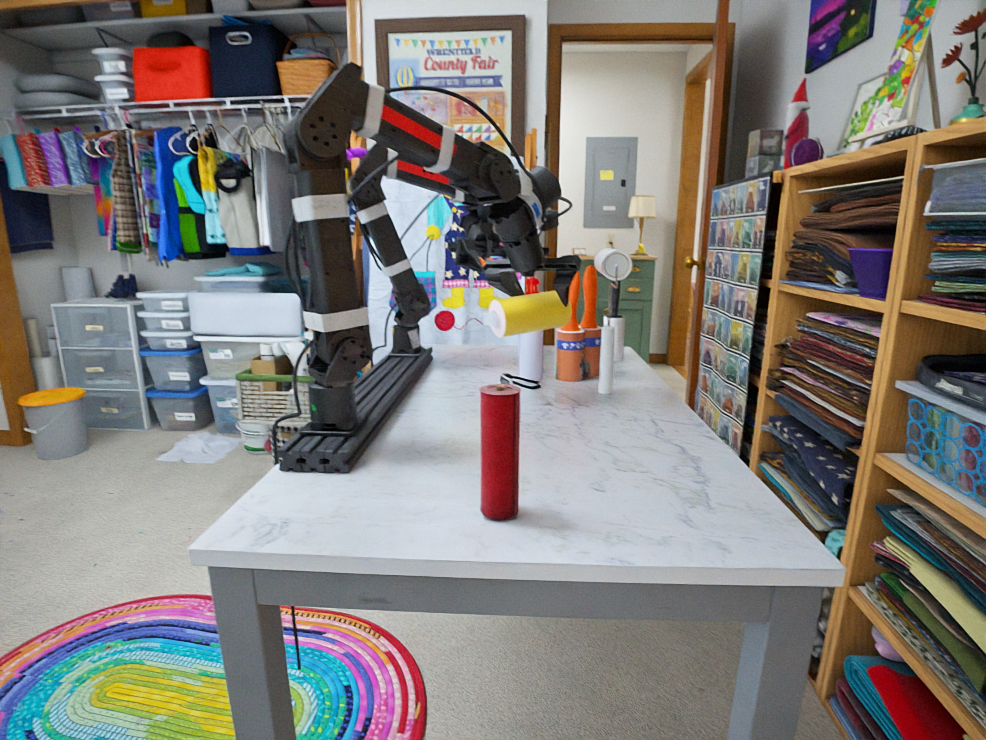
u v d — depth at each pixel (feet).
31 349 9.444
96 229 10.506
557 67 9.233
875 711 3.433
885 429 3.461
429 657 4.521
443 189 3.781
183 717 3.857
